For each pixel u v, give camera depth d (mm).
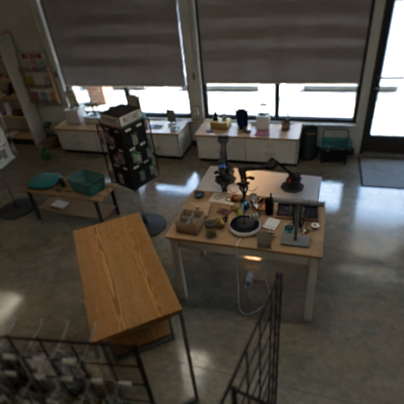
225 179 3210
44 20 5509
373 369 2654
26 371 936
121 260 2384
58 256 3995
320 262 3577
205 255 3803
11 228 4508
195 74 5267
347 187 4602
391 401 2462
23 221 4611
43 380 974
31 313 3366
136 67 5514
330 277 3408
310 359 2759
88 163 5788
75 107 5916
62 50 5711
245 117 5179
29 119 6309
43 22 5494
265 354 2825
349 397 2508
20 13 5510
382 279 3334
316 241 2703
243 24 4746
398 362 2680
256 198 2719
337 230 3945
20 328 3236
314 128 5137
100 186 4143
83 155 6046
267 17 4618
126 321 1978
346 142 5114
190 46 5058
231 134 5109
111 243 2537
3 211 4793
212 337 2990
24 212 4734
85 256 2448
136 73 5570
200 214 2975
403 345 2787
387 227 3914
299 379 2641
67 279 3690
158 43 5209
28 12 5463
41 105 6389
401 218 4016
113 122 3419
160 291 2134
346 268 3483
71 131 5854
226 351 2875
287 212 3017
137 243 2512
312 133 5005
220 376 2711
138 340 2953
